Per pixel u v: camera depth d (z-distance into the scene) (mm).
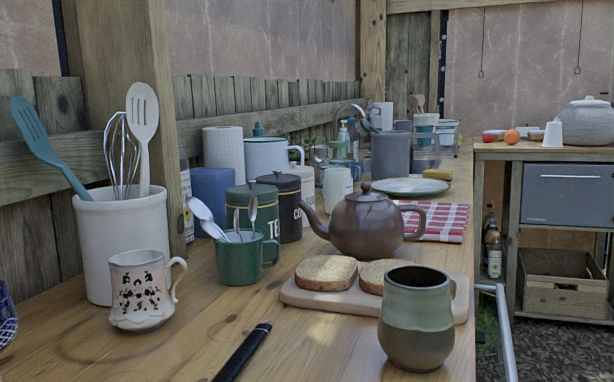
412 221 1143
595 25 2728
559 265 2890
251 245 798
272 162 1236
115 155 902
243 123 1416
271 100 1720
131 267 640
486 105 2975
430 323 530
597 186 2325
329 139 2462
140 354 611
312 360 584
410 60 3031
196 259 945
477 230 2535
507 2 2787
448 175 1619
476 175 2481
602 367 2176
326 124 2396
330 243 1015
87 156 848
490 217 2766
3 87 742
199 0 1321
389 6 2979
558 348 2337
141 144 804
